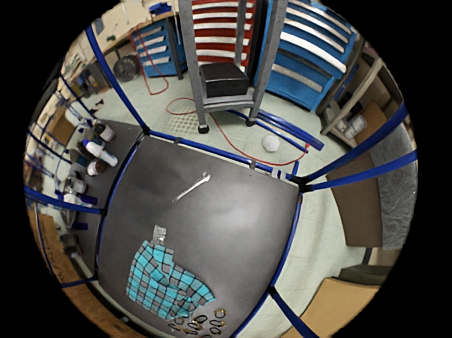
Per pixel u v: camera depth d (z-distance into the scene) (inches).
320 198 21.86
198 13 11.34
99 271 9.64
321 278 14.11
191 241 14.22
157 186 16.89
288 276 15.98
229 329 7.52
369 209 10.23
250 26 13.71
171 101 32.89
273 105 32.27
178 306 8.81
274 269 12.45
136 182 17.06
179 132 27.89
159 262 12.30
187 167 18.00
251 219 15.32
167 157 18.64
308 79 21.35
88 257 10.21
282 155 25.69
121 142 20.17
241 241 14.26
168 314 8.41
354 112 20.68
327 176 22.85
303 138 26.57
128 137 20.55
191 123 28.90
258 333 8.55
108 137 18.33
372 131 14.29
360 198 13.08
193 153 18.86
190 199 16.29
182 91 34.92
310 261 16.68
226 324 8.22
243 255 13.52
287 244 14.44
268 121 28.42
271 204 16.00
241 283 11.87
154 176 17.46
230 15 11.19
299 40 9.95
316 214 20.59
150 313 7.96
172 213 15.53
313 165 24.89
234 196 16.47
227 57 26.64
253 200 16.25
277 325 9.31
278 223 14.99
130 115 31.77
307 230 19.49
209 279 12.17
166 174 17.59
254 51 21.77
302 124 29.84
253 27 14.03
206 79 16.89
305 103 29.62
